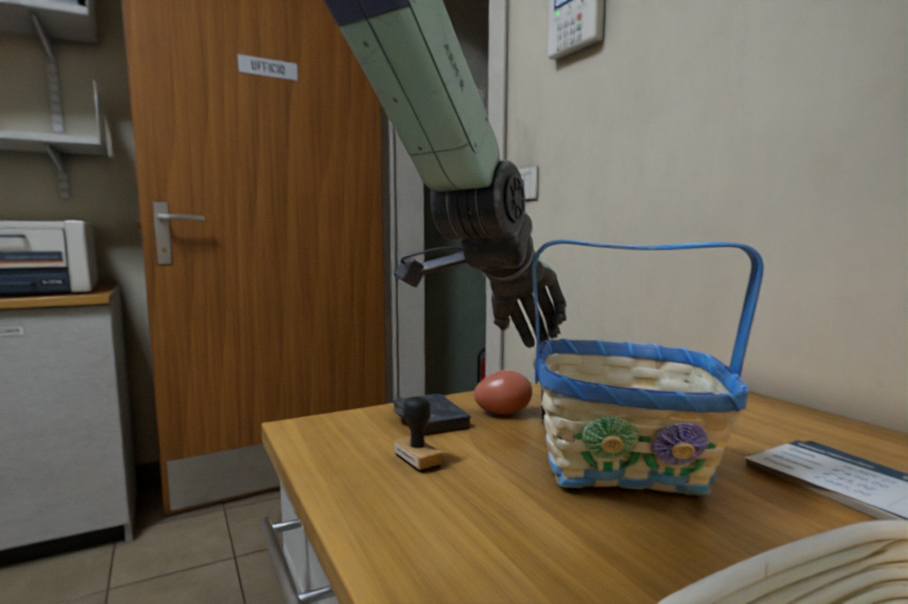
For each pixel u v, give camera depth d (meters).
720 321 0.889
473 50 2.561
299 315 2.078
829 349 0.744
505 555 0.414
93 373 1.638
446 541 0.433
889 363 0.682
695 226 0.919
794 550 0.275
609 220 1.095
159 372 1.849
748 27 0.815
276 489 2.127
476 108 0.455
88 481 1.668
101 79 1.914
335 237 2.115
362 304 2.208
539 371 0.511
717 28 0.860
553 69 1.217
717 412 0.456
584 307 1.178
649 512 0.478
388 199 2.261
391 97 0.423
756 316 0.833
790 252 0.782
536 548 0.423
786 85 0.772
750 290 0.505
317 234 2.076
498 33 1.374
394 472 0.558
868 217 0.693
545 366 0.495
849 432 0.672
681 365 0.589
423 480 0.540
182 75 1.778
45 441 1.604
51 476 1.622
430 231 2.576
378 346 2.269
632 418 0.468
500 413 0.723
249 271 1.962
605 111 1.085
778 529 0.451
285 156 1.979
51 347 1.582
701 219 0.908
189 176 1.825
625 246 0.498
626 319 1.071
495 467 0.570
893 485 0.509
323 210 2.077
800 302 0.774
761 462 0.559
